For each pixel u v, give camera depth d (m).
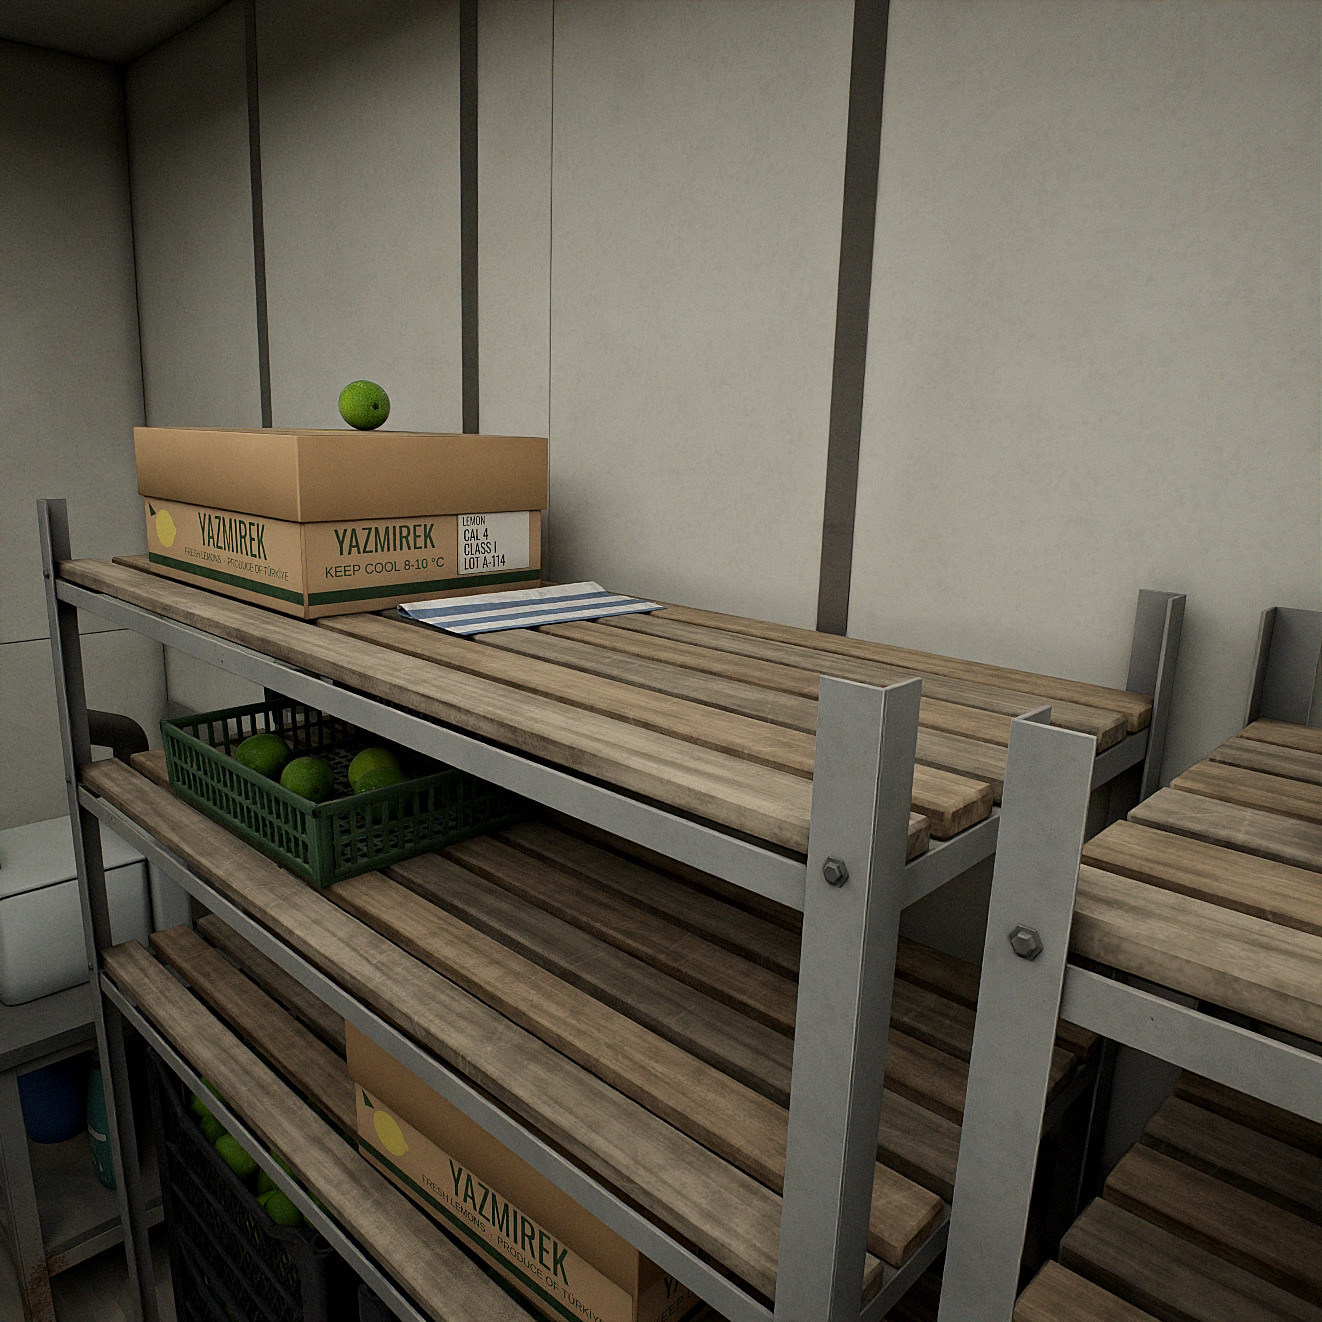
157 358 2.072
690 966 0.910
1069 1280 0.576
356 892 1.031
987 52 0.830
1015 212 0.834
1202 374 0.756
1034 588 0.872
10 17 1.741
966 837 0.558
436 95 1.330
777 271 1.004
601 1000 0.879
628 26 1.088
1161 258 0.763
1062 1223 0.913
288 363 1.699
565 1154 0.818
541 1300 0.870
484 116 1.270
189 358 1.965
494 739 0.686
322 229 1.568
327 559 0.977
